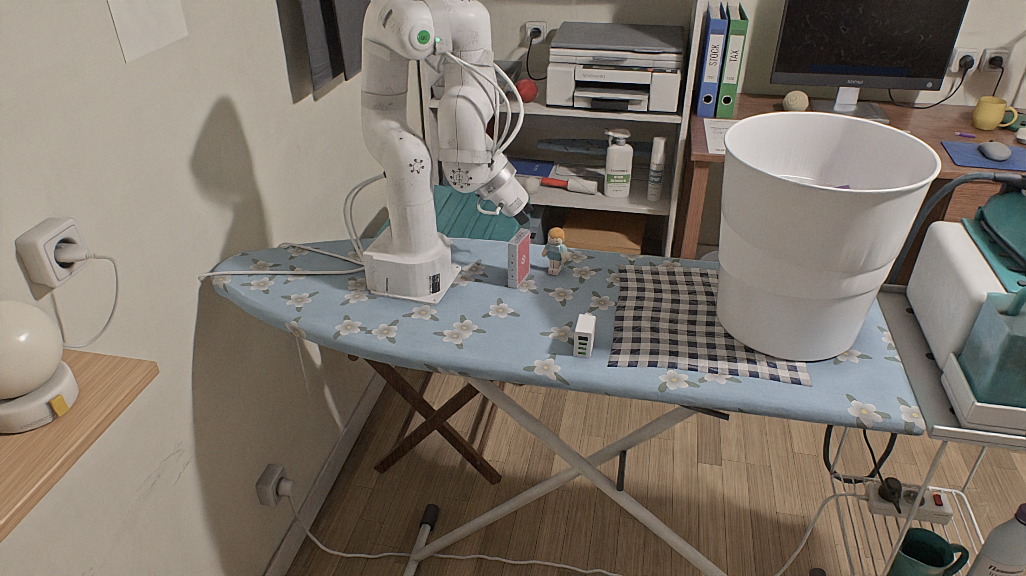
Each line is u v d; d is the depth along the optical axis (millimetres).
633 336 1173
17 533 1002
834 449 2170
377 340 1173
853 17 2295
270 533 1750
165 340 1276
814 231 967
